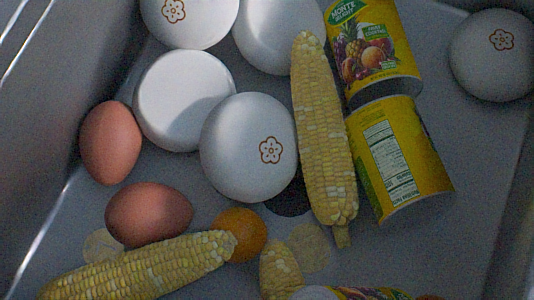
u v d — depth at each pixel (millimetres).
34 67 715
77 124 834
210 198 848
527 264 587
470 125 893
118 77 897
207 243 755
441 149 879
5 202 741
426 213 818
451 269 816
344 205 806
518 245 667
